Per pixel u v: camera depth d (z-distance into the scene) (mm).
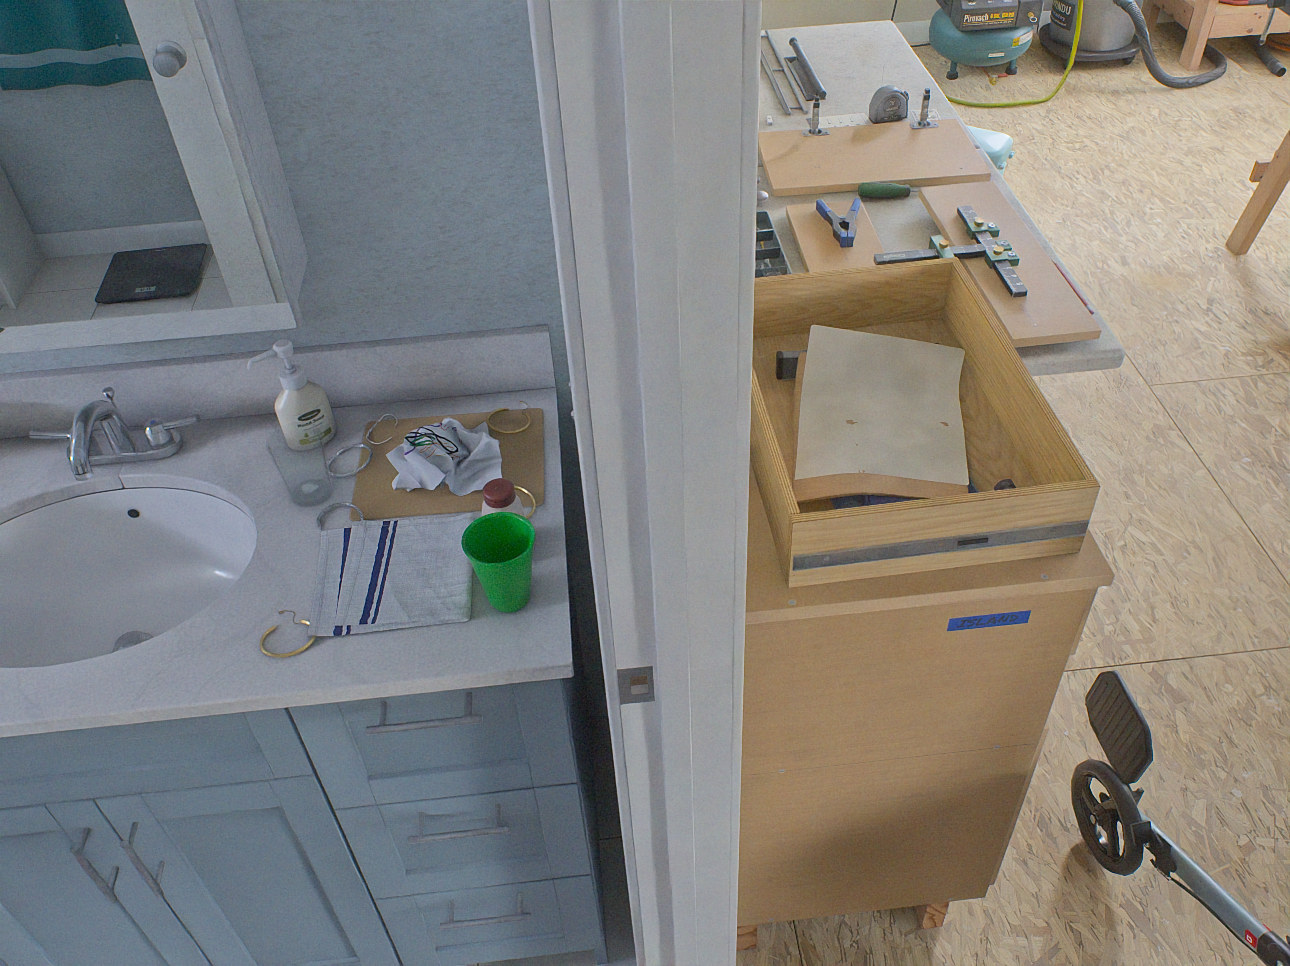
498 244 1480
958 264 1588
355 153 1374
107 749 1307
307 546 1403
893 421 1459
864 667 1361
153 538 1581
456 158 1392
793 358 1538
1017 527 1272
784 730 1436
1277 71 4277
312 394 1499
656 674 1141
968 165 2287
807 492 1367
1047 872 1947
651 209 766
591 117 728
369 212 1430
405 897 1599
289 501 1466
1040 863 1960
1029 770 1566
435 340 1552
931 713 1443
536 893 1630
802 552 1254
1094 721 2020
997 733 1492
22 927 1559
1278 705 2183
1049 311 1860
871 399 1503
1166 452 2738
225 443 1560
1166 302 3212
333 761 1355
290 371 1471
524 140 1385
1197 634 2320
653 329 835
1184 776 2076
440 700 1295
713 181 769
